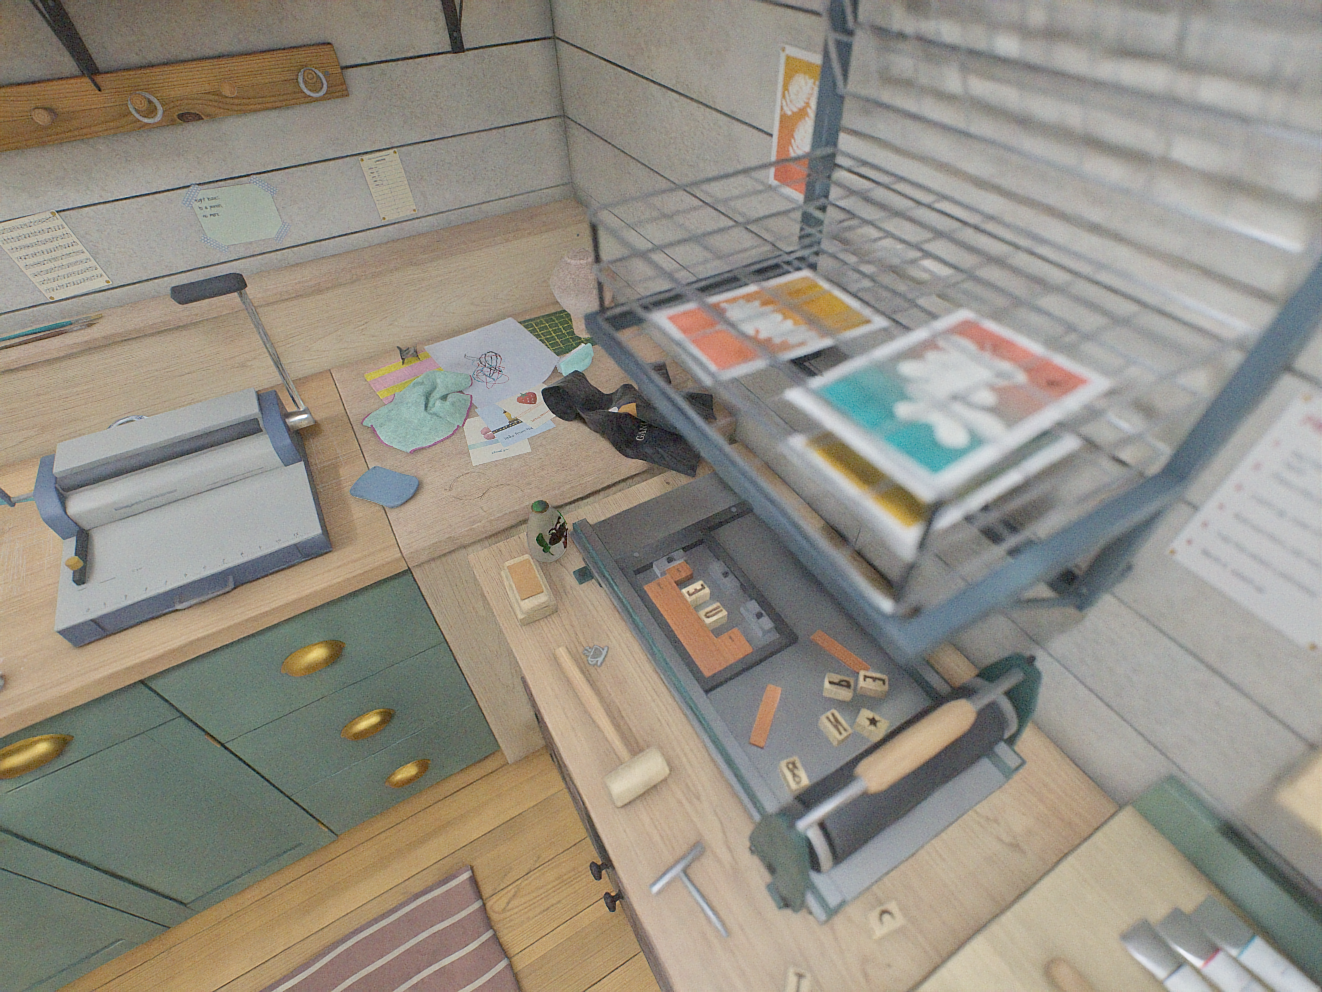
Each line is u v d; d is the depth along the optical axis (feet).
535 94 4.402
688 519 3.430
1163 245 1.700
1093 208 1.813
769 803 2.357
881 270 2.070
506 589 3.345
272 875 4.977
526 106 4.420
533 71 4.309
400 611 3.717
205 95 3.513
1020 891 2.364
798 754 2.554
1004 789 2.612
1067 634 2.470
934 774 2.225
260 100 3.643
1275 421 1.636
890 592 3.289
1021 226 2.012
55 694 2.835
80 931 4.067
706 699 2.642
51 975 4.189
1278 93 1.404
